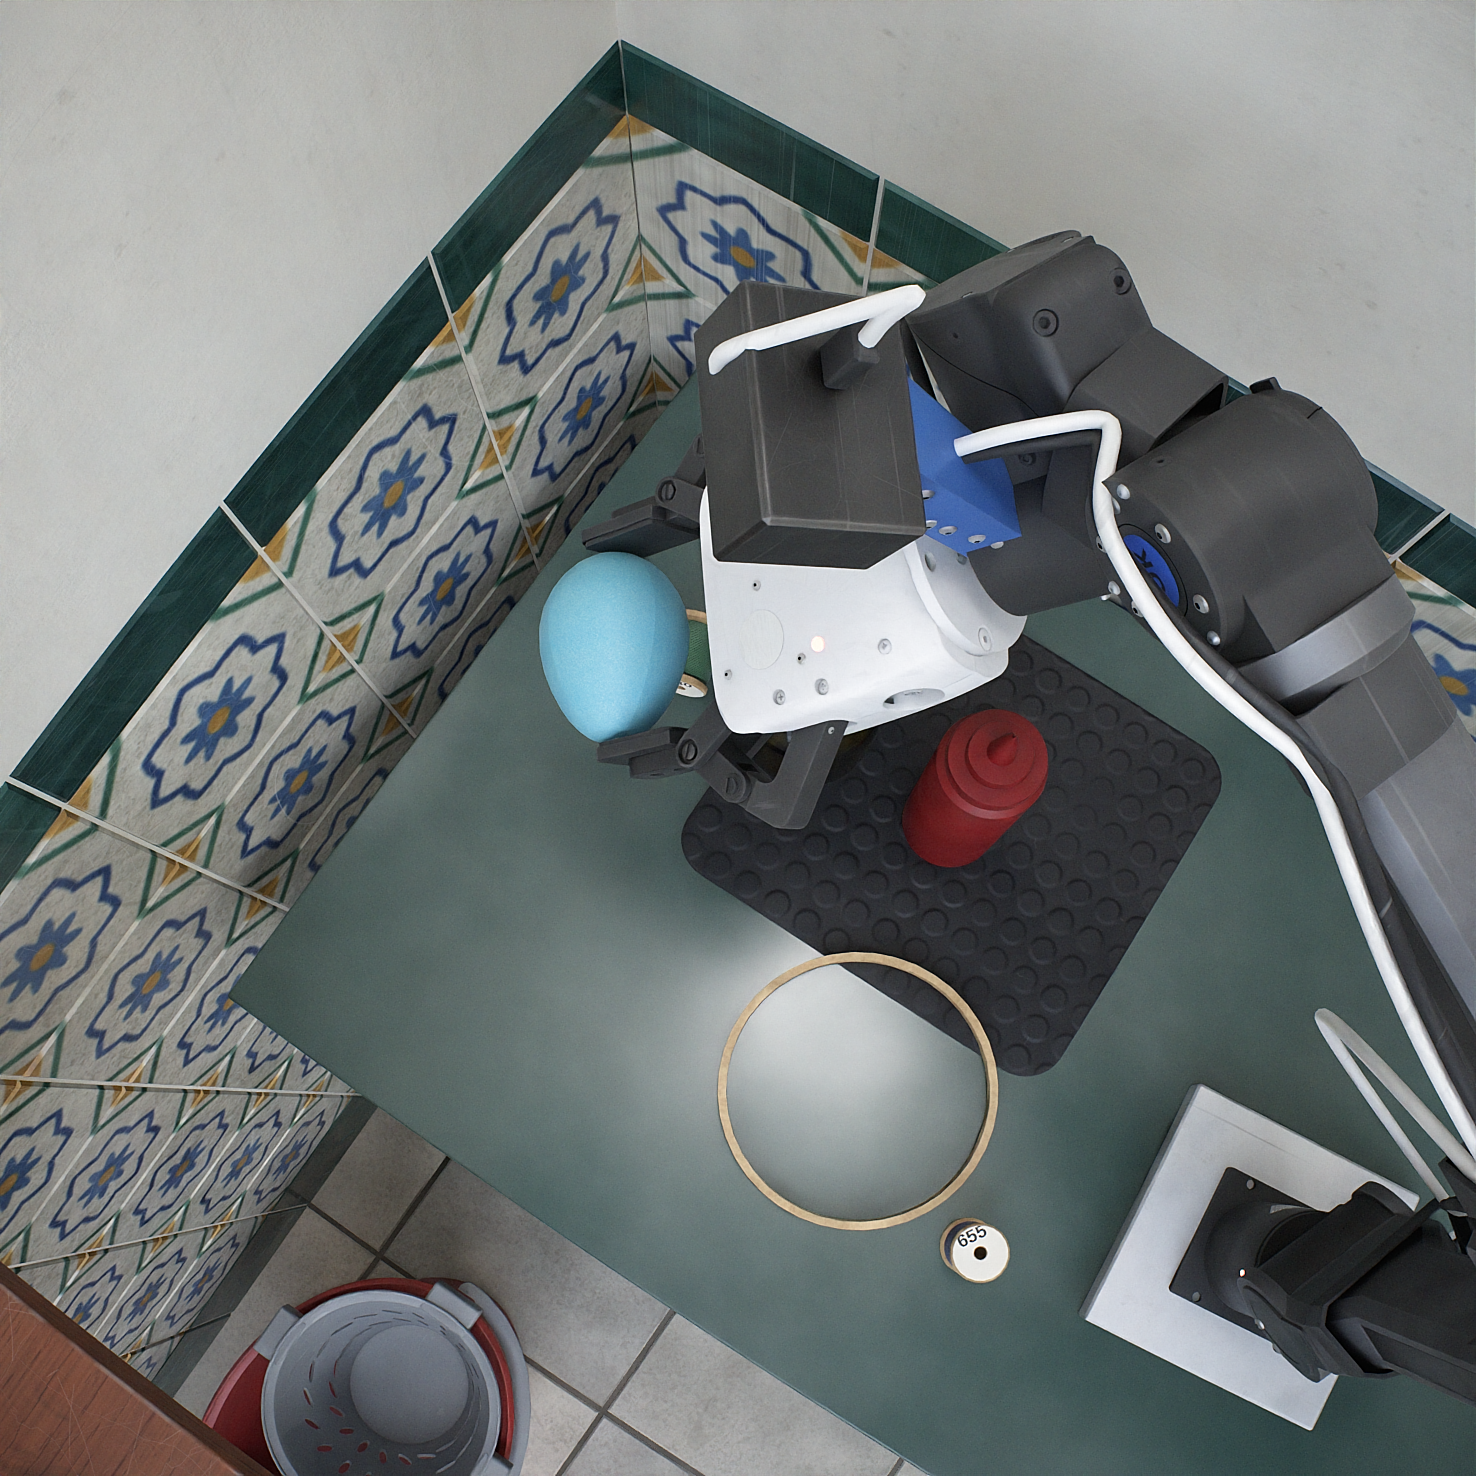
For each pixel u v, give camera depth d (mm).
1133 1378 794
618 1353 1576
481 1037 841
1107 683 896
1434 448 607
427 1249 1603
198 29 447
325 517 726
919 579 466
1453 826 374
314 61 509
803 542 371
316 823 966
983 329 418
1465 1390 521
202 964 921
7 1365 505
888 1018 845
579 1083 835
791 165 709
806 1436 1554
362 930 857
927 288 736
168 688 683
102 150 443
